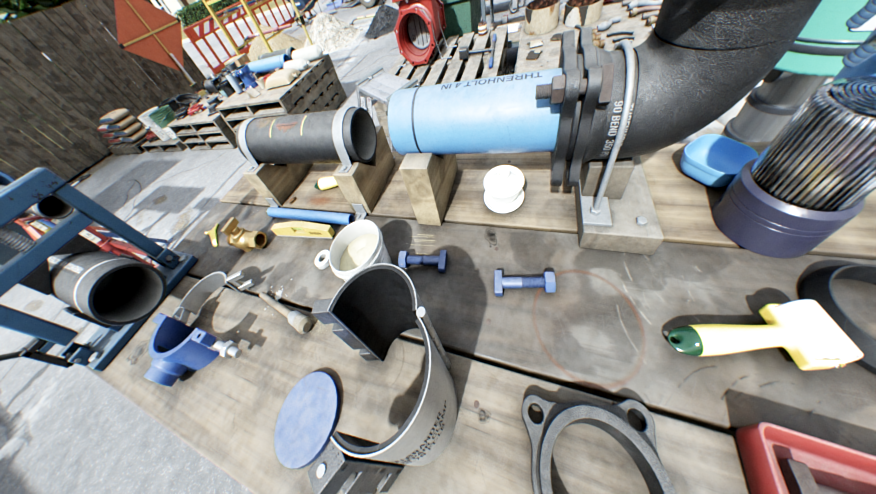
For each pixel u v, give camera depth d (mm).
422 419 253
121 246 1769
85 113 4580
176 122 3590
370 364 472
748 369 341
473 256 553
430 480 356
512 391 393
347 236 564
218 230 870
